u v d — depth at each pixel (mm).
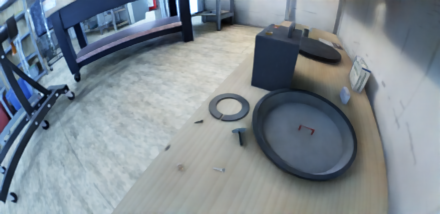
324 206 257
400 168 235
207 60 1118
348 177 295
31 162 432
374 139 365
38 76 1329
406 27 235
